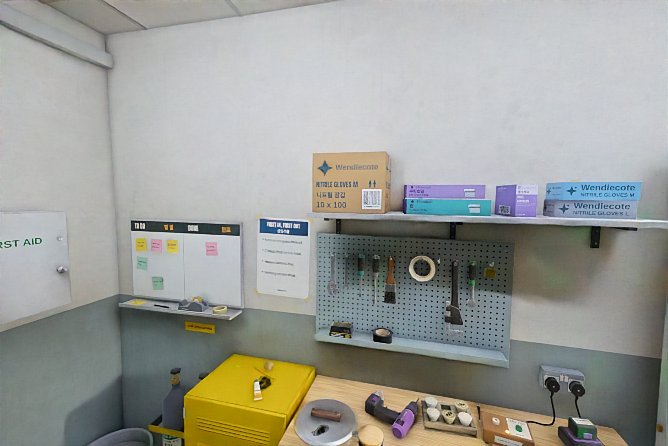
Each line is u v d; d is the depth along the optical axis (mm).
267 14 1530
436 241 1378
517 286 1334
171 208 1769
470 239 1367
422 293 1412
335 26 1449
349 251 1487
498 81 1292
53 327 1589
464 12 1306
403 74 1387
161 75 1716
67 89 1616
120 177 1845
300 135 1535
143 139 1781
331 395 1444
